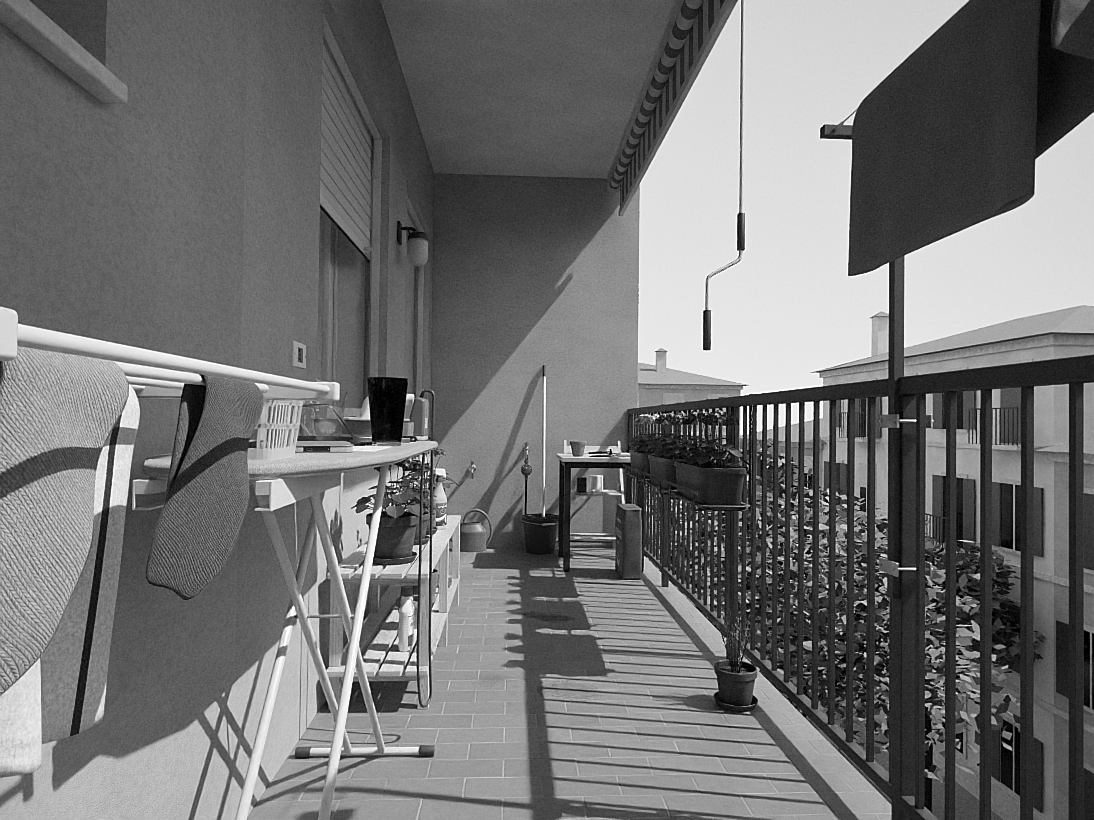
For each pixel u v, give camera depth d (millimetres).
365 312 3359
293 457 1064
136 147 1127
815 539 2038
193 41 1320
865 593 7931
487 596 3757
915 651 1523
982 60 1043
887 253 1301
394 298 3583
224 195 1470
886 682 7776
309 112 2067
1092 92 922
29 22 828
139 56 1132
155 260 1191
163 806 1245
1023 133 938
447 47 3488
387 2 3120
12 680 389
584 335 5296
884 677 8606
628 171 4840
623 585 4053
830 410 1946
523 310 5274
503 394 5256
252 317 1638
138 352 405
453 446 5230
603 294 5308
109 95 1011
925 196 1183
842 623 7907
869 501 1728
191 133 1317
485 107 4148
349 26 2544
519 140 4627
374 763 1911
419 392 5024
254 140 1635
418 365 5027
